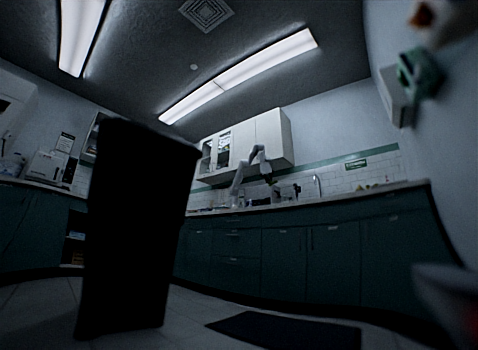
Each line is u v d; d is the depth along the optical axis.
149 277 0.933
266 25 1.504
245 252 1.668
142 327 0.845
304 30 1.476
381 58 1.196
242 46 1.760
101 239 0.809
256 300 1.512
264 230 1.618
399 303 0.838
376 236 1.043
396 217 0.988
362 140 1.809
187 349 0.709
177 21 1.474
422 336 0.808
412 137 1.039
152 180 1.006
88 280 0.742
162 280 0.977
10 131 1.467
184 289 1.958
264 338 0.844
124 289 0.834
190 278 1.996
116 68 1.960
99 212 0.823
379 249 1.003
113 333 0.751
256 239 1.640
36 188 1.432
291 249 1.414
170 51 1.812
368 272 0.999
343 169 1.874
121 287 0.826
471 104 0.521
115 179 0.881
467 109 0.536
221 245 1.864
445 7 0.453
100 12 1.305
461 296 0.339
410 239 0.896
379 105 1.744
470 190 0.601
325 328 0.896
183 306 1.366
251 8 1.350
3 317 0.871
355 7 1.233
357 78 1.942
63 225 1.562
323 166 2.034
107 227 0.838
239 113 2.844
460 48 0.526
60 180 1.639
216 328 0.978
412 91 0.682
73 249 1.675
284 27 1.502
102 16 1.365
